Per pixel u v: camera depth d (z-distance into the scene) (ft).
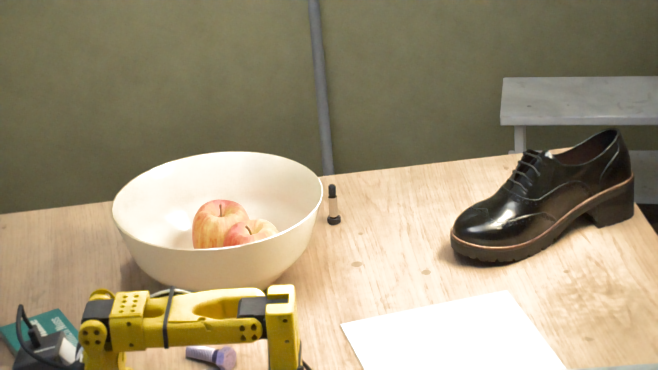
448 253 6.569
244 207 6.747
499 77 11.227
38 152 10.965
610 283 6.276
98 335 4.488
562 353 5.843
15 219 7.094
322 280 6.430
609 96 9.939
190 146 11.105
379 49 11.017
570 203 6.579
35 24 10.607
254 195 6.744
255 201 6.741
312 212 6.196
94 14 10.636
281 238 6.072
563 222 6.573
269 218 6.689
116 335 4.491
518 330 5.989
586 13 11.128
